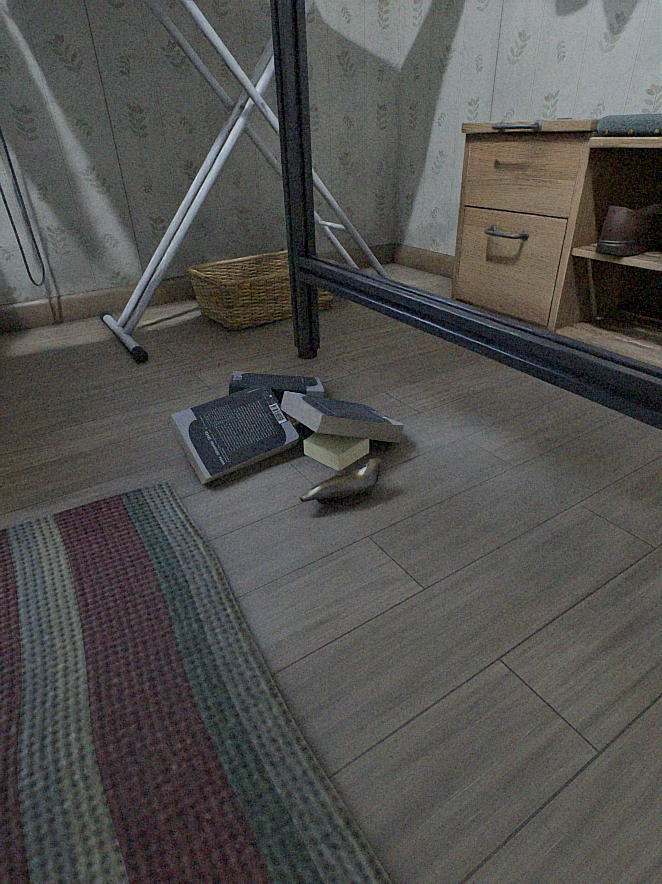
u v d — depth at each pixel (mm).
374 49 1606
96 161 1340
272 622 549
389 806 397
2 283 1342
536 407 947
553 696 470
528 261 1135
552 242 1074
